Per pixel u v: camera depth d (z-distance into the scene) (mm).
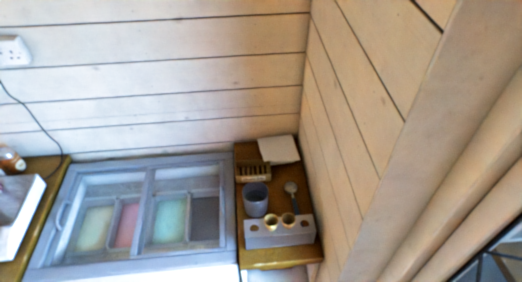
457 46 410
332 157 961
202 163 1477
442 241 712
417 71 466
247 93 1341
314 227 1131
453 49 413
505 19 389
